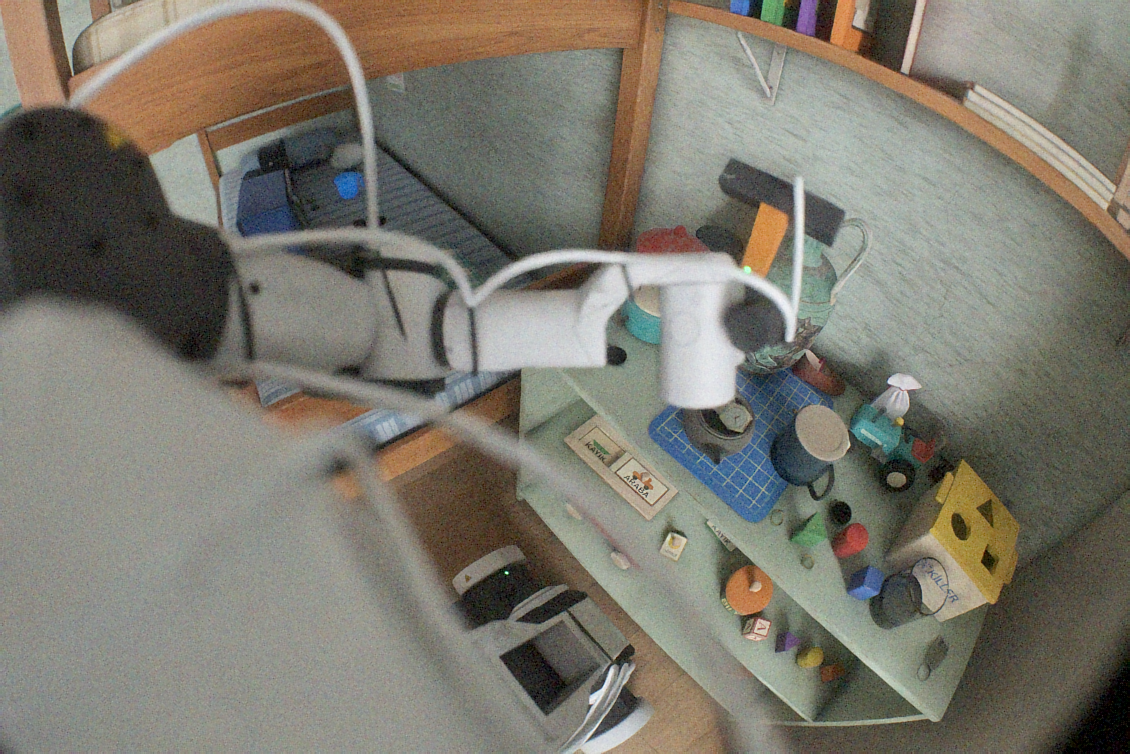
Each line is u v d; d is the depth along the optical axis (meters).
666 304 0.335
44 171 0.083
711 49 0.643
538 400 0.893
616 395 0.638
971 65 0.299
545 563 1.075
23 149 0.074
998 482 0.381
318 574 0.053
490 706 0.059
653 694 0.760
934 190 0.420
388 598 0.071
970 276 0.403
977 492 0.333
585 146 1.018
